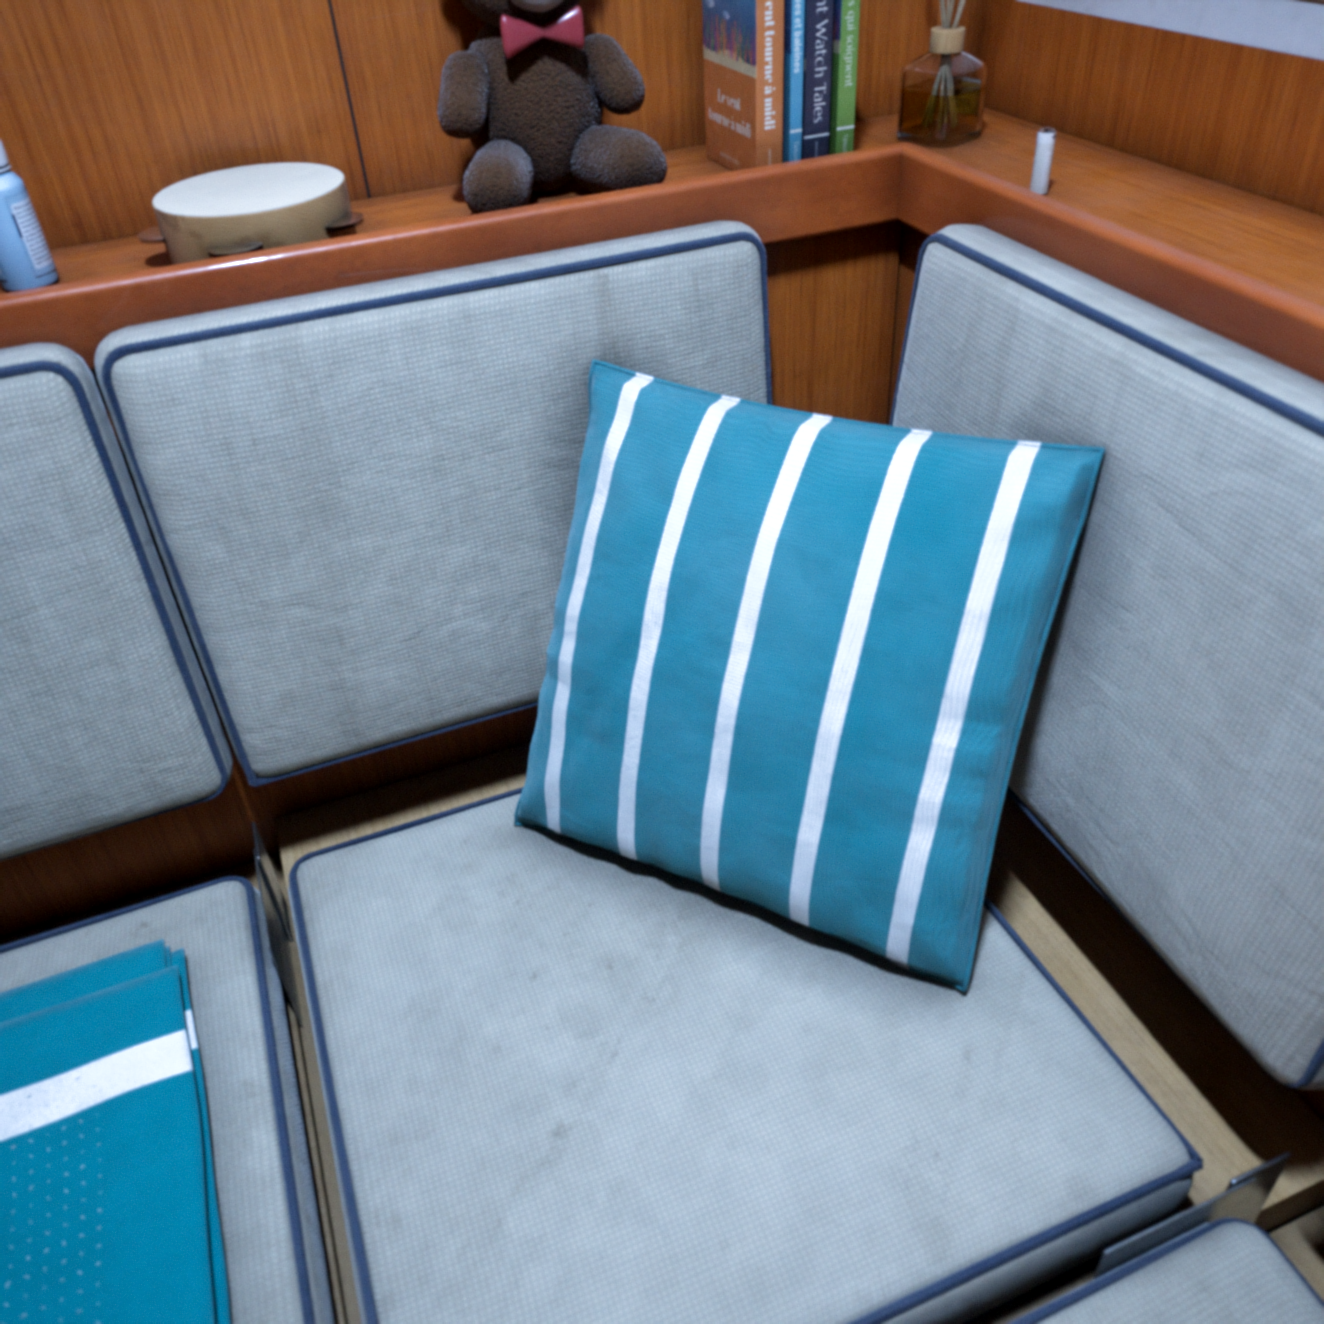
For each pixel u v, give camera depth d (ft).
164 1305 2.147
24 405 2.552
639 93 3.137
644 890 3.015
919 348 3.025
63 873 3.571
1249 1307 2.144
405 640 3.157
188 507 2.778
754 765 2.665
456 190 3.408
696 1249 2.285
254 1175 2.469
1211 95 3.022
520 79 3.030
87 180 3.109
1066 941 3.189
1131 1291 2.190
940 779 2.546
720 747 2.700
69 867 3.567
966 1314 2.300
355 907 3.044
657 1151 2.445
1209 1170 2.654
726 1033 2.663
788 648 2.592
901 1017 2.670
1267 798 2.210
